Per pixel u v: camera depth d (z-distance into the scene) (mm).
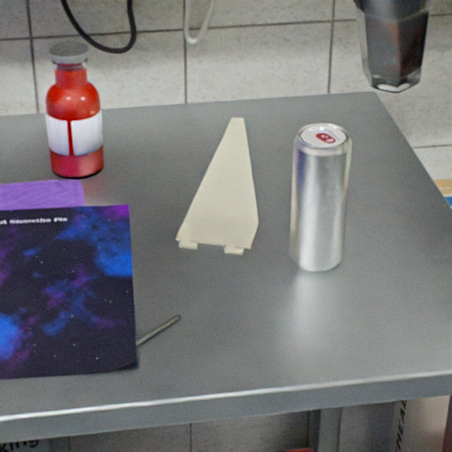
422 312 1079
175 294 1103
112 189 1281
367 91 1513
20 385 983
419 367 1007
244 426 1819
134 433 1788
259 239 1191
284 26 1456
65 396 971
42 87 1445
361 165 1333
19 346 1028
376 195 1272
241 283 1120
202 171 1319
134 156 1350
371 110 1462
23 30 1400
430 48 1508
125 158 1345
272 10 1441
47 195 1267
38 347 1027
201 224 1210
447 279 1128
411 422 1663
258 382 988
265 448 1853
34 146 1371
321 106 1472
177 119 1437
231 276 1131
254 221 1216
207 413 981
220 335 1047
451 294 1105
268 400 984
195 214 1228
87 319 1065
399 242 1187
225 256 1162
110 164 1332
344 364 1011
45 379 991
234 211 1234
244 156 1344
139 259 1157
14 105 1452
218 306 1086
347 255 1165
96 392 976
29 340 1036
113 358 1014
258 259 1158
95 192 1275
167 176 1308
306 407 996
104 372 999
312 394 989
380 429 1874
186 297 1099
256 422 1819
